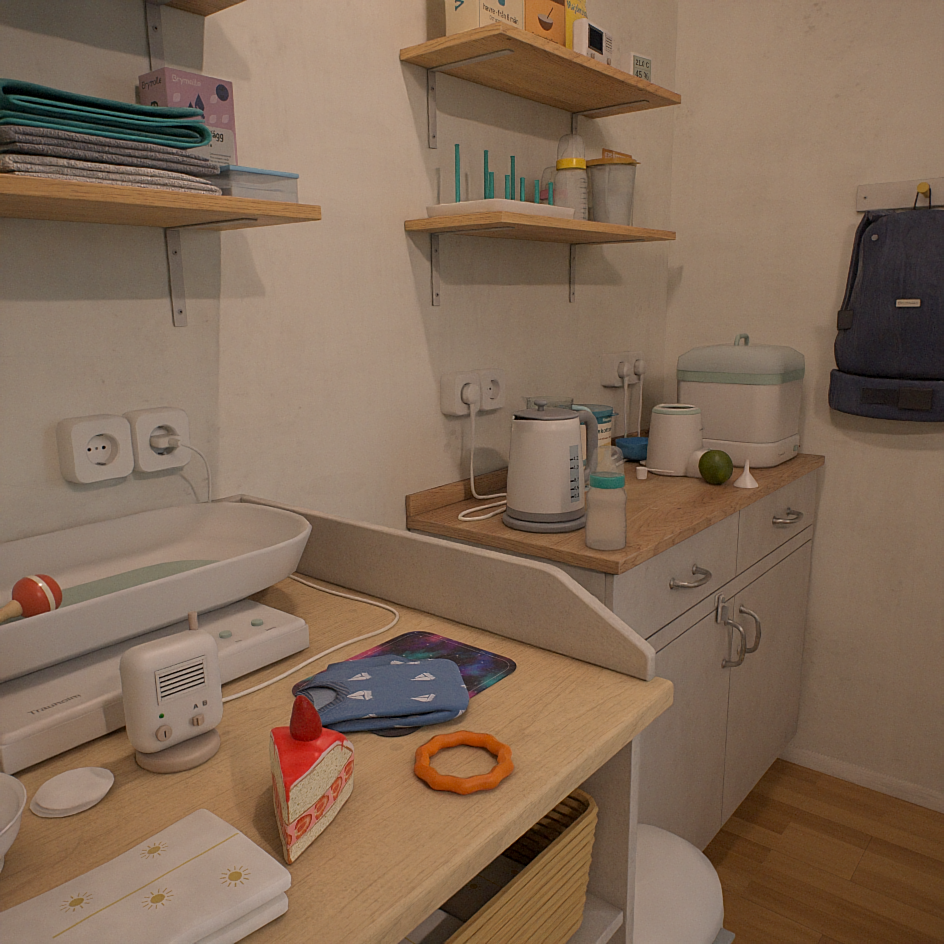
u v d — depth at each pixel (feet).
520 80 5.005
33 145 2.526
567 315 6.208
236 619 2.931
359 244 4.499
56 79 3.183
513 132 5.424
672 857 3.717
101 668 2.553
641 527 4.725
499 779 2.117
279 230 4.079
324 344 4.395
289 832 1.824
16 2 3.042
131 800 2.091
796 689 7.112
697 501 5.302
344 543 3.559
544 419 4.546
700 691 5.341
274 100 3.961
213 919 1.569
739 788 6.227
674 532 4.617
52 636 2.439
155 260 3.592
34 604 2.779
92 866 1.848
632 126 6.601
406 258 4.795
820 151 6.424
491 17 4.359
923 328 5.936
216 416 3.931
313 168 4.193
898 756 6.853
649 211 6.997
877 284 6.079
